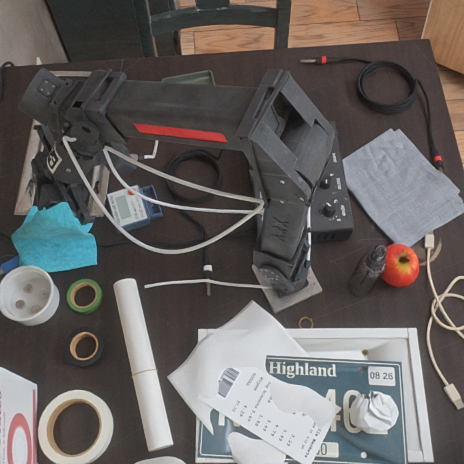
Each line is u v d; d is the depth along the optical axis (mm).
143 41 1439
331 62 1130
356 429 847
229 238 991
